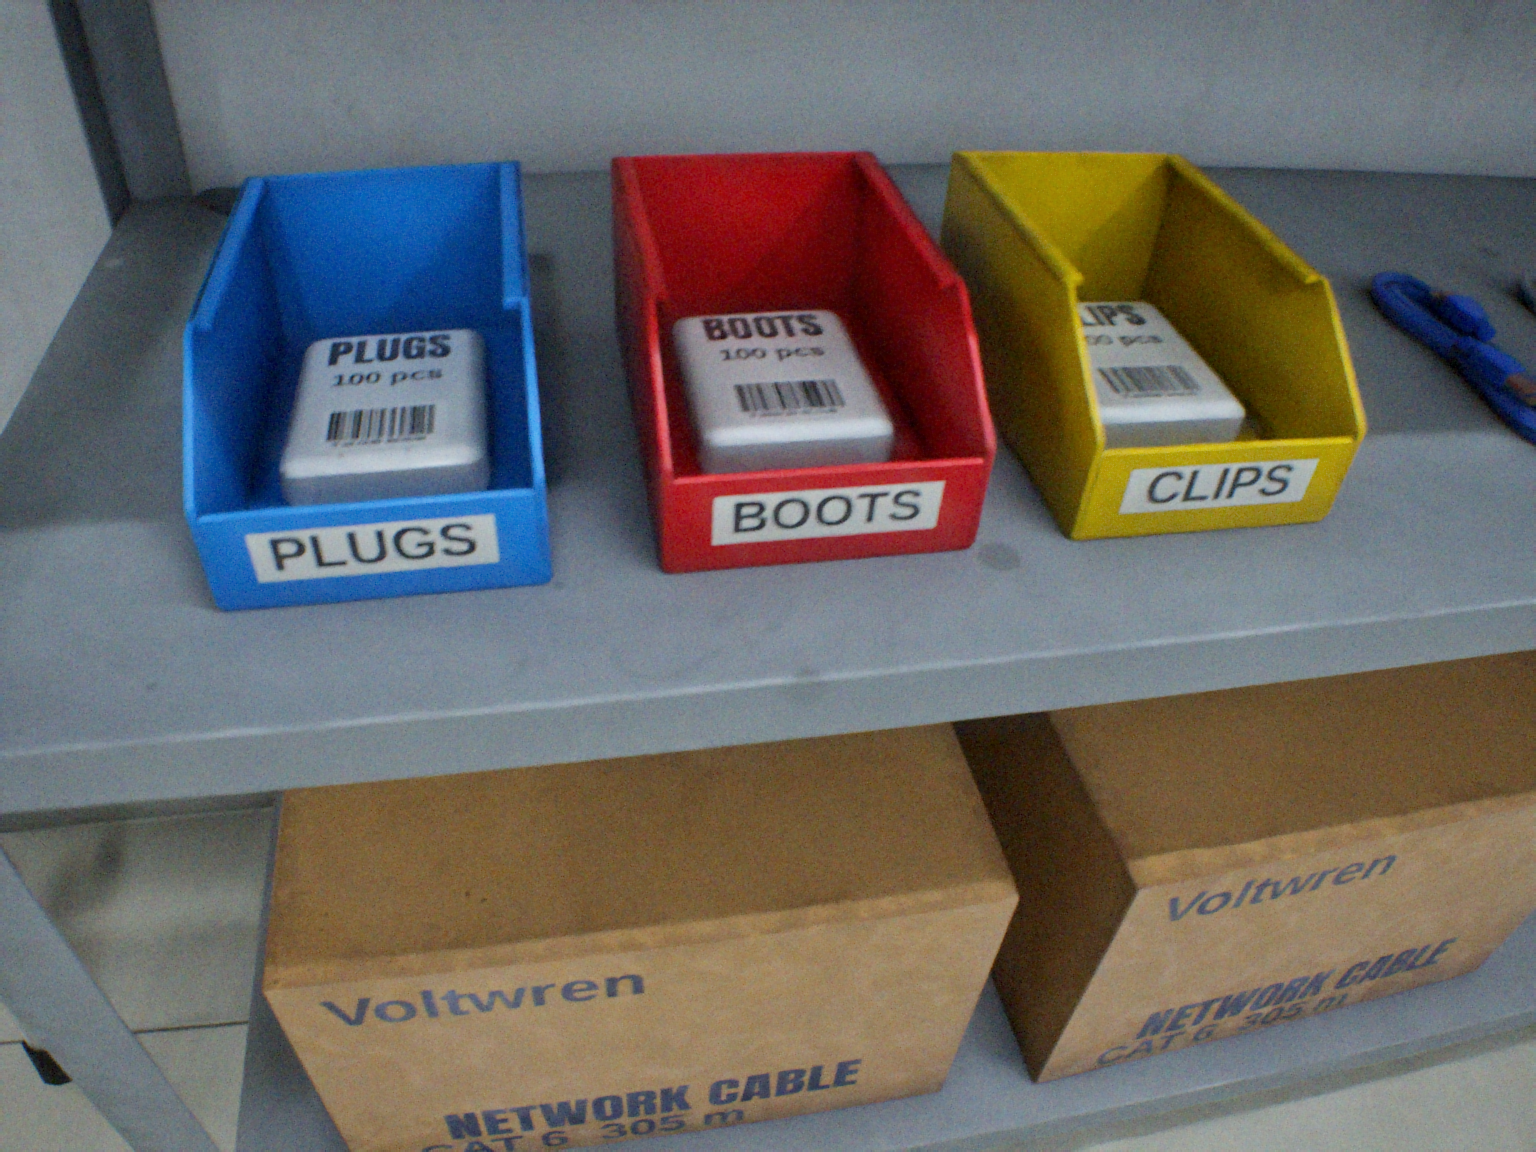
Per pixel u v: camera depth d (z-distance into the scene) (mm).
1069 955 592
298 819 522
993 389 446
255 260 415
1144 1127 757
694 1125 621
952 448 390
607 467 413
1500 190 687
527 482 398
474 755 338
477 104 583
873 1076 616
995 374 443
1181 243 480
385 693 328
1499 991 705
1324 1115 763
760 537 367
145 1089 439
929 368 405
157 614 348
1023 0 593
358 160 592
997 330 436
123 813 899
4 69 523
